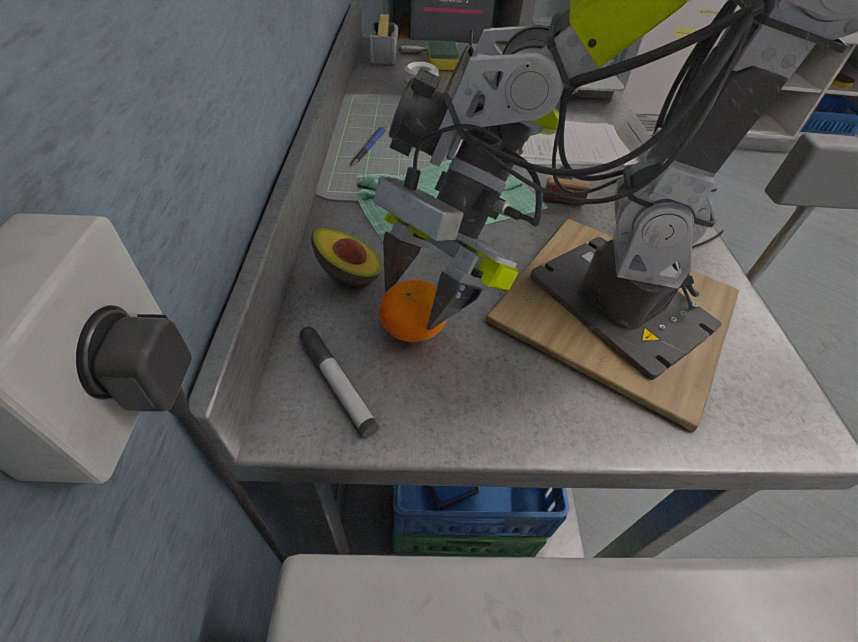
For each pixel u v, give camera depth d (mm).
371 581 332
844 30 285
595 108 910
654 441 421
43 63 201
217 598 418
